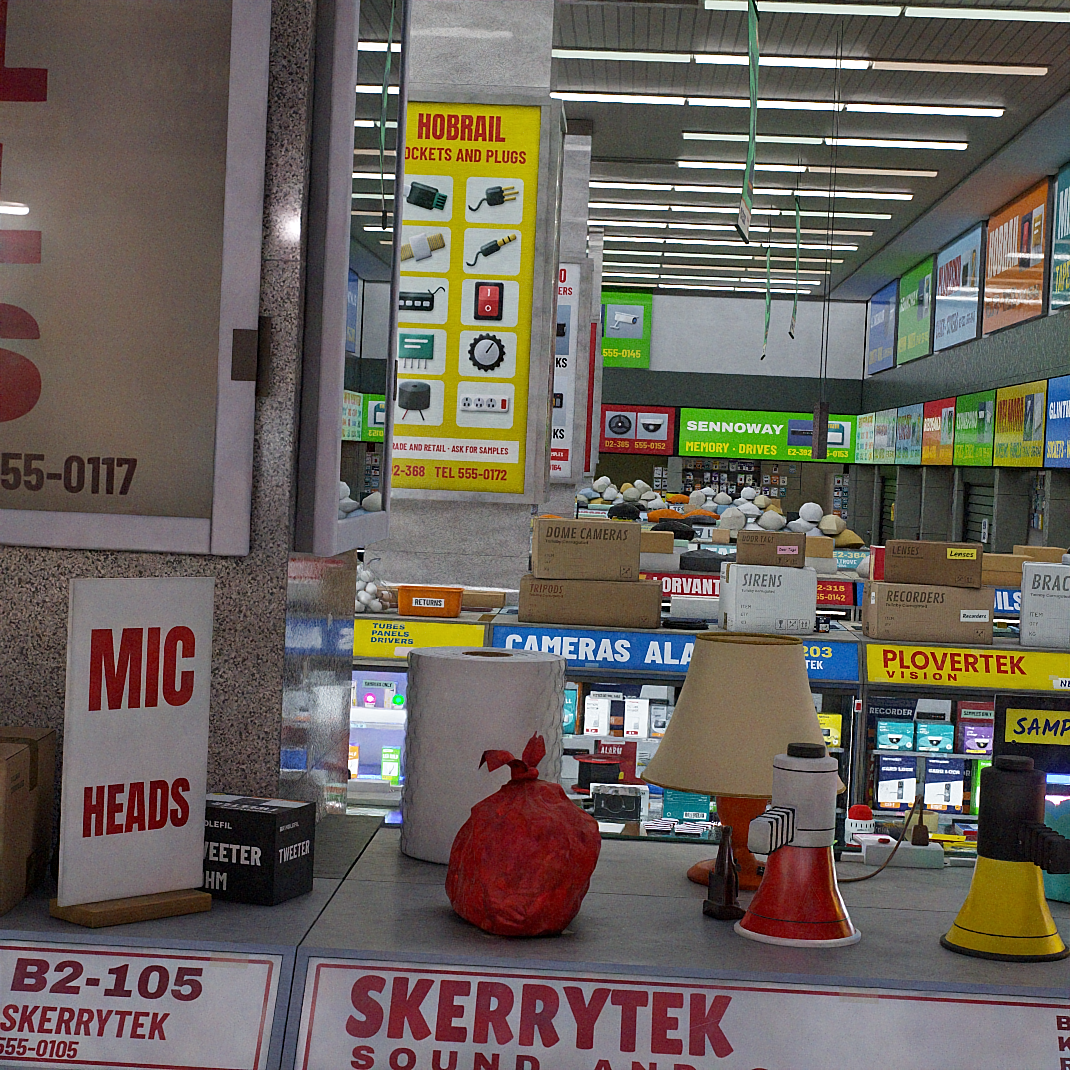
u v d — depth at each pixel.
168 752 2.832
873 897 3.134
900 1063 2.565
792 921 2.806
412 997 2.621
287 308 3.101
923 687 7.677
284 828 2.907
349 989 2.628
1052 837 2.726
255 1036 2.591
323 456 3.155
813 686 7.694
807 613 7.931
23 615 3.132
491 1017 2.604
